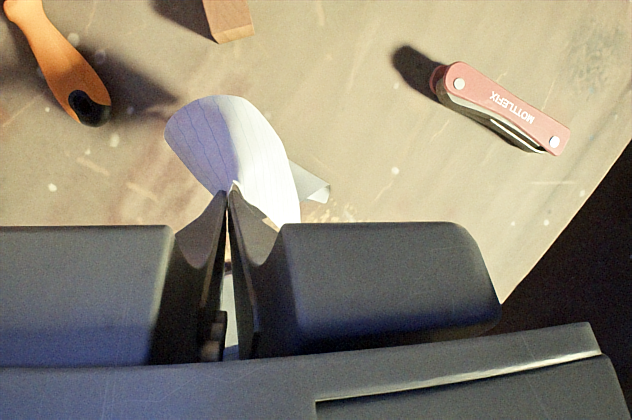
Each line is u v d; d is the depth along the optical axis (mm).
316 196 261
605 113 267
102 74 229
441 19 239
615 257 1343
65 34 220
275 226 267
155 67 232
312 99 246
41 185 244
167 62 231
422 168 266
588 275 1351
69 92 206
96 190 249
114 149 243
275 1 228
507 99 232
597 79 259
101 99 215
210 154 148
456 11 239
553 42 249
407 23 238
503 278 297
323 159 258
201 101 163
